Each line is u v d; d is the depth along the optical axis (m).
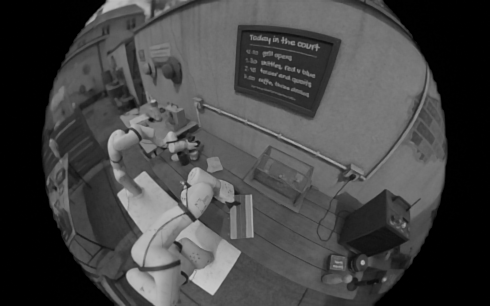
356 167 0.714
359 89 0.508
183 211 0.332
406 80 0.301
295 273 0.528
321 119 0.730
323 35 0.451
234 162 1.106
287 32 0.535
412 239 0.478
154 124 1.434
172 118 1.343
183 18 0.792
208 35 0.802
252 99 0.942
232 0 0.549
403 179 0.514
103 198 1.264
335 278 0.393
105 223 1.034
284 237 0.689
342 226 0.725
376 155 0.605
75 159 1.178
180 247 0.441
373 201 0.548
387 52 0.306
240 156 1.164
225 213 0.781
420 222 0.402
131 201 0.830
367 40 0.344
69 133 1.033
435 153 0.259
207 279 0.555
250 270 1.019
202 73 1.065
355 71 0.474
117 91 3.367
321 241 0.661
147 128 0.720
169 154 1.102
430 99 0.204
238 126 1.189
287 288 0.872
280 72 0.704
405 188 0.516
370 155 0.632
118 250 0.869
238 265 1.050
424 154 0.347
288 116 0.854
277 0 0.449
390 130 0.486
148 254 0.209
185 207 0.341
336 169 0.839
